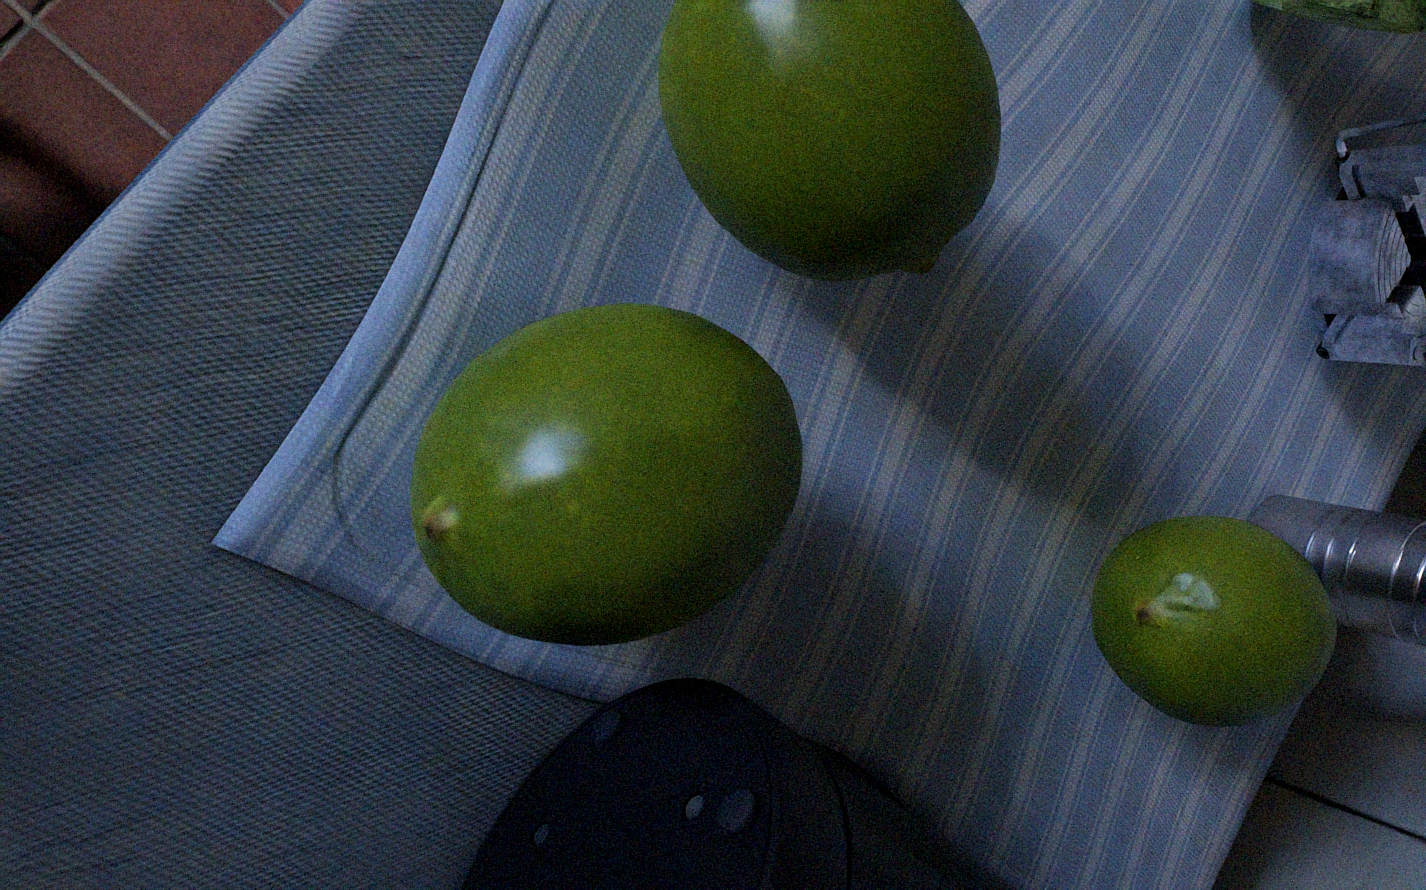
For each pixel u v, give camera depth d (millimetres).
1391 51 370
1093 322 304
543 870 203
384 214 197
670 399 168
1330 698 492
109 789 185
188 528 186
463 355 207
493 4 202
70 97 897
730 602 249
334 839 208
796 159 183
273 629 196
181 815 192
